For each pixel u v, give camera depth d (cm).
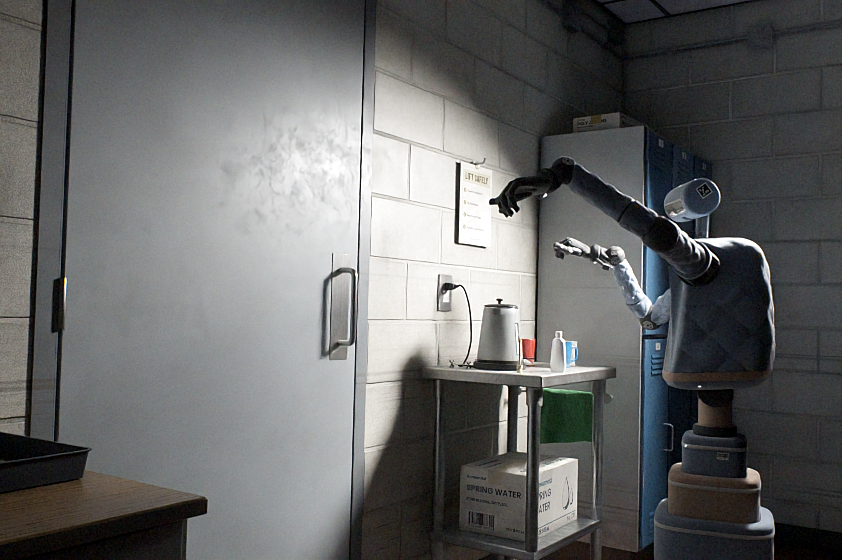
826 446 375.1
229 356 213.2
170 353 197.9
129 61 188.5
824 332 377.6
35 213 170.5
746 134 401.1
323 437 243.0
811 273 381.8
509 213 205.8
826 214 379.2
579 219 345.1
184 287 201.3
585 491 338.4
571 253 294.2
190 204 202.8
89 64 180.2
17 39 167.3
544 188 210.5
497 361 275.0
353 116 254.2
